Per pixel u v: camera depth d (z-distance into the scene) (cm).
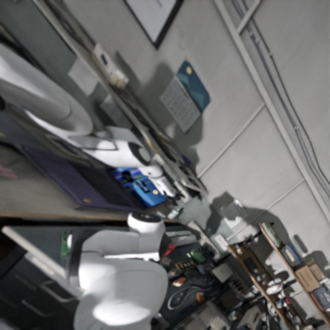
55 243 59.6
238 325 106.5
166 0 86.0
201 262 110.0
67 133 43.9
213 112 96.7
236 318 110.6
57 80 104.9
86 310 22.4
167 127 103.1
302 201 104.4
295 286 127.1
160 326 28.7
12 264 62.7
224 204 113.1
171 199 80.3
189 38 89.1
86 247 34.3
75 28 89.8
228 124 97.3
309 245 113.7
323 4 79.0
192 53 90.6
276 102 90.7
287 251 85.0
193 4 85.5
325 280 96.2
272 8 81.6
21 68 32.4
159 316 70.6
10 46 95.7
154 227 46.2
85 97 105.3
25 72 32.8
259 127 95.3
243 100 92.7
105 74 85.7
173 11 86.2
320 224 107.6
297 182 101.2
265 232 80.4
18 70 32.1
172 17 87.4
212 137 100.7
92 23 94.1
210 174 107.9
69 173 74.2
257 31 84.4
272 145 97.0
